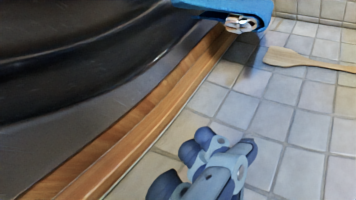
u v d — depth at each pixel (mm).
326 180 214
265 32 520
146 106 256
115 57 255
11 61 221
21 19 224
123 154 216
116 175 206
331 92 353
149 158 226
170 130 257
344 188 206
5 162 161
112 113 213
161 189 81
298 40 493
